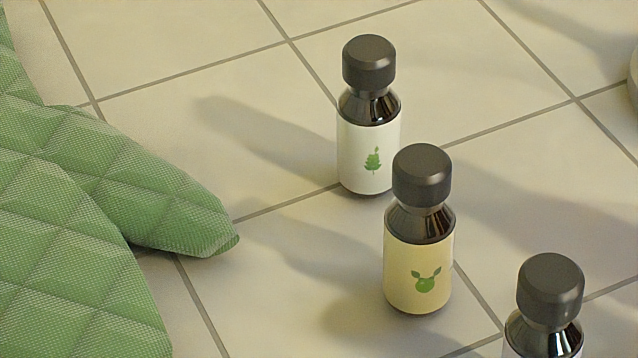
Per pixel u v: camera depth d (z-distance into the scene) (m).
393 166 0.444
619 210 0.522
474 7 0.628
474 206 0.525
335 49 0.605
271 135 0.561
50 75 0.596
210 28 0.620
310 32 0.616
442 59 0.598
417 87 0.583
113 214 0.502
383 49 0.491
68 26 0.624
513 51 0.601
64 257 0.476
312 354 0.470
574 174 0.538
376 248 0.509
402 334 0.476
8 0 0.641
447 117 0.567
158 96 0.582
